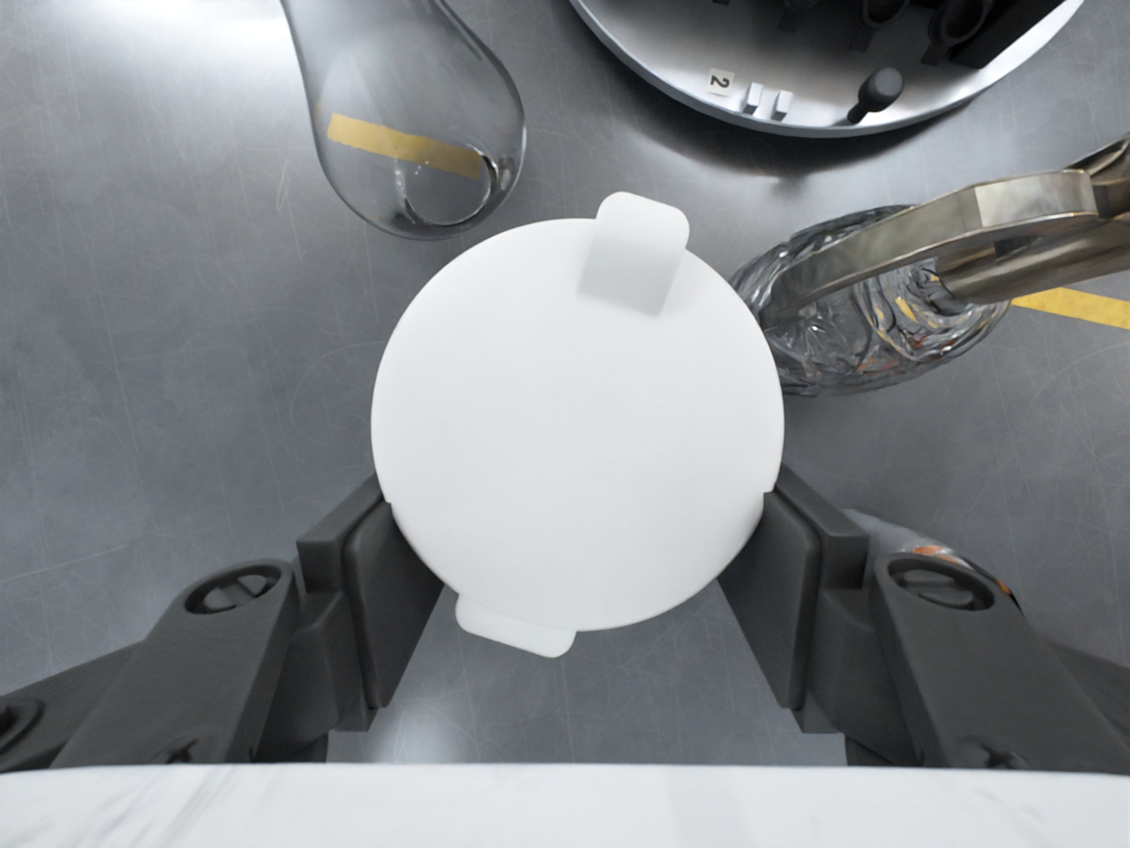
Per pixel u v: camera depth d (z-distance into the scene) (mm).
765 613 70
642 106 318
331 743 319
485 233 318
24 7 317
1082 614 319
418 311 70
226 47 317
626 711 320
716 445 69
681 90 290
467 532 70
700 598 319
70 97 317
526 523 69
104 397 318
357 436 319
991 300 171
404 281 318
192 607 52
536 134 318
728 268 318
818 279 128
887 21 260
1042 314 318
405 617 75
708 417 69
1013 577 319
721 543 70
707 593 319
